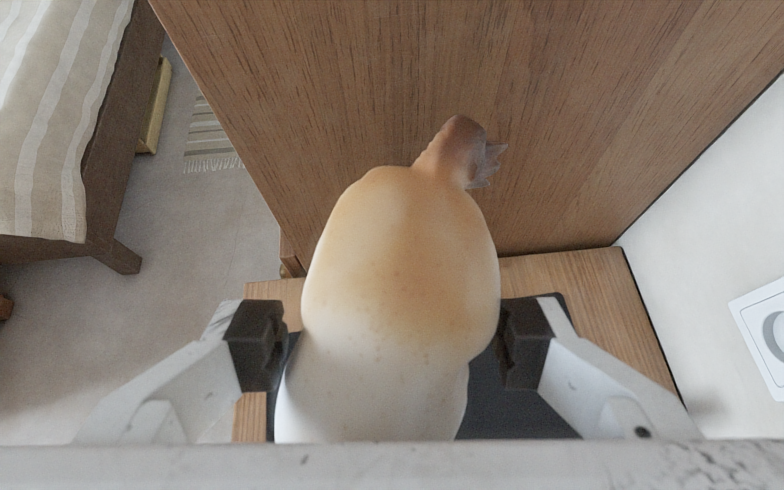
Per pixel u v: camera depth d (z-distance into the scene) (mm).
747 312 323
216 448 59
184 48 227
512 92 278
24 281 1355
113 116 1298
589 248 529
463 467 56
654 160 366
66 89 1103
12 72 1024
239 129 285
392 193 102
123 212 1467
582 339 90
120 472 56
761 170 311
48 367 1221
